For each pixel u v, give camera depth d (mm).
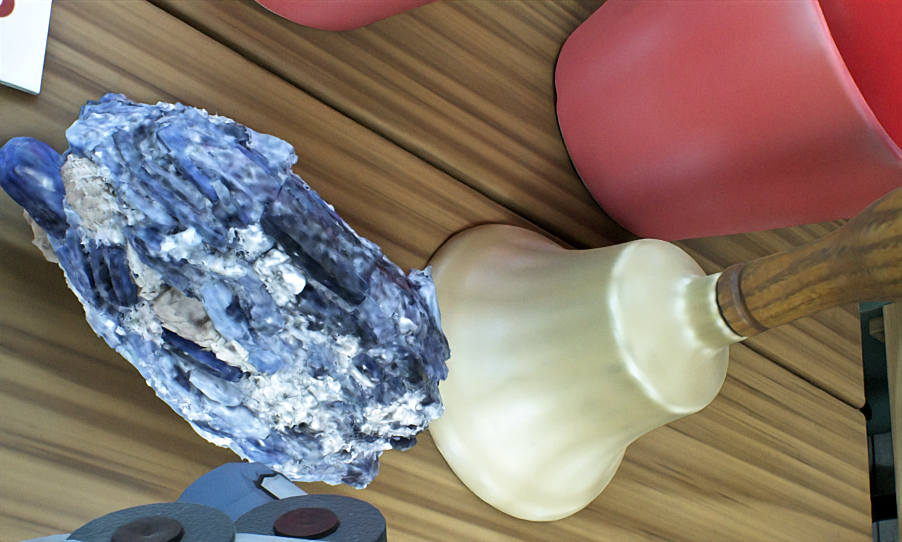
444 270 295
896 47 363
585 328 269
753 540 367
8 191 211
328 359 221
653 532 334
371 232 290
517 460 286
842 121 285
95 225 209
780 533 378
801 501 392
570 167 355
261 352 218
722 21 298
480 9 346
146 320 215
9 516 210
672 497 344
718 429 370
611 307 265
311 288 216
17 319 221
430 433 285
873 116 283
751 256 414
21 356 220
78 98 244
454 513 283
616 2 342
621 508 327
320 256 214
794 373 419
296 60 289
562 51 362
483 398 282
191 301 216
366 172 295
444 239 308
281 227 210
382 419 230
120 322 217
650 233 361
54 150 216
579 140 347
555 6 373
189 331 216
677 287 269
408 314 227
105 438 227
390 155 303
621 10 336
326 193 284
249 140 219
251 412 228
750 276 255
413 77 317
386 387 228
